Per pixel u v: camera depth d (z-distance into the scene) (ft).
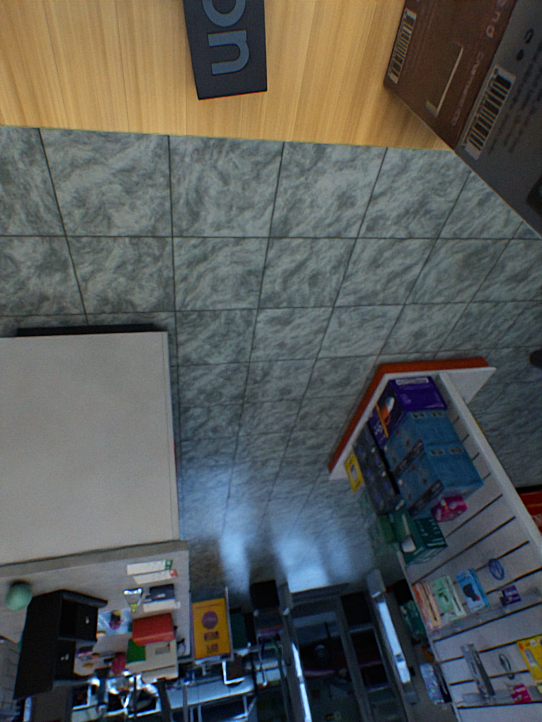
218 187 4.373
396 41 1.050
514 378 8.493
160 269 5.011
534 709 5.680
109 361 5.007
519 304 6.723
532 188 0.696
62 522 3.780
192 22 0.902
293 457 9.415
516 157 0.722
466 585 6.193
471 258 5.776
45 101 1.029
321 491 11.244
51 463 4.117
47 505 3.859
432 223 5.210
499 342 7.431
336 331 6.428
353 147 4.307
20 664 3.608
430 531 6.863
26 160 3.855
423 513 6.606
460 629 7.086
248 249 5.018
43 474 4.038
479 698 6.729
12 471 4.019
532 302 6.743
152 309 5.454
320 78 1.098
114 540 3.738
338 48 1.054
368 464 8.071
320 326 6.278
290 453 9.241
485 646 6.535
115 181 4.140
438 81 0.906
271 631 17.708
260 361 6.649
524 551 5.682
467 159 0.838
